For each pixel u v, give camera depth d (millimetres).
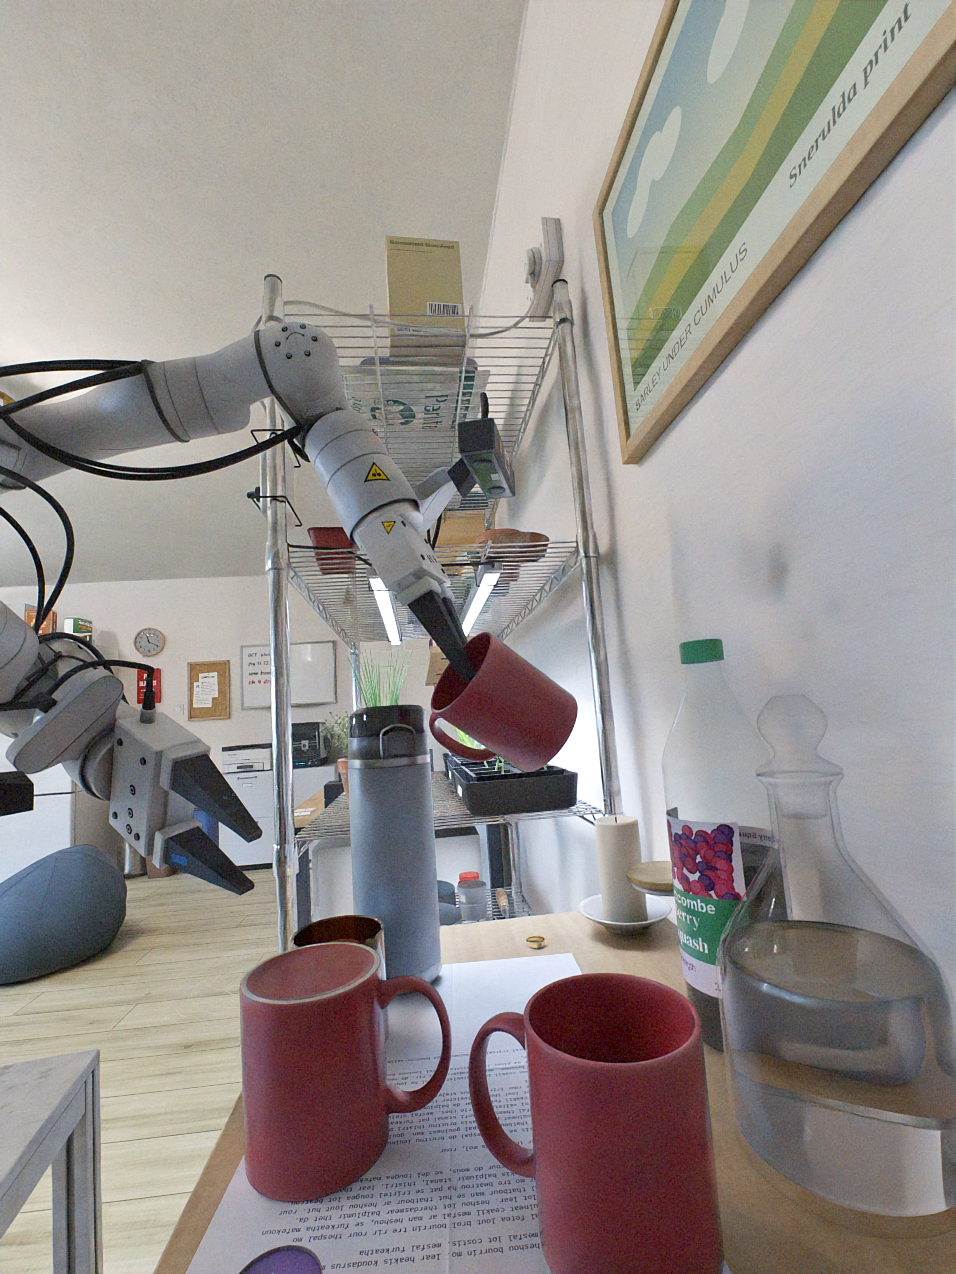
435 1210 259
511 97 1186
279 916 656
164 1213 1110
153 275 1587
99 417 486
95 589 4566
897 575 318
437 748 1947
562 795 786
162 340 1854
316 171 1323
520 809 777
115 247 1483
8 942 2234
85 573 4303
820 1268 216
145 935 2775
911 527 307
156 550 3909
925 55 257
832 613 370
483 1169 282
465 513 1794
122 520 3336
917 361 296
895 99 275
